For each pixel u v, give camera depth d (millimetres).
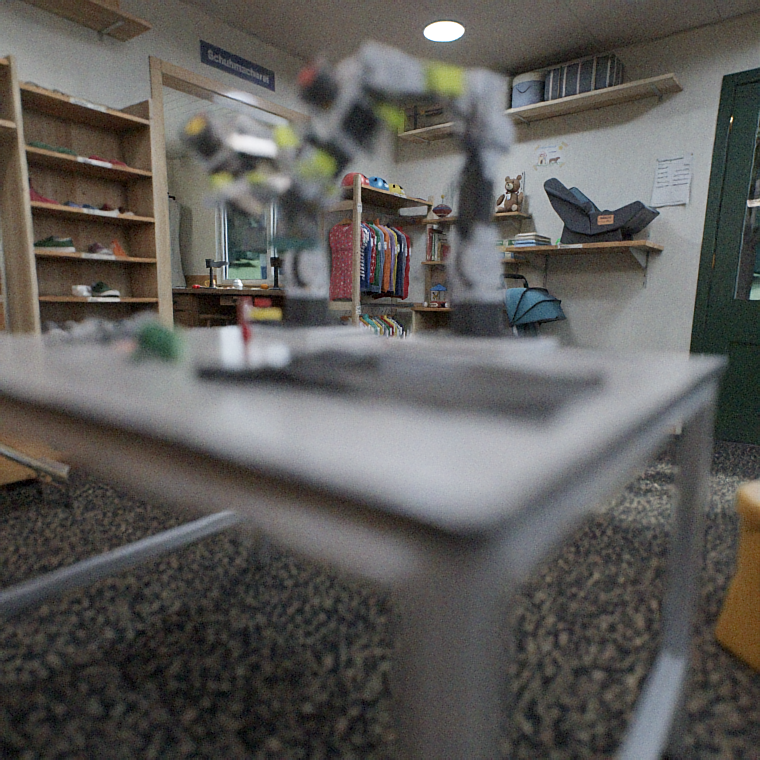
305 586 1651
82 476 2604
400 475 301
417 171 4684
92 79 2836
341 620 1483
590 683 1269
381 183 4122
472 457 338
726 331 3445
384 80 867
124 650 1354
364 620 1485
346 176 3999
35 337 1134
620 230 3404
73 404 482
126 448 456
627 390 606
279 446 354
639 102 3611
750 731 1153
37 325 2477
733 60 3299
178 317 6059
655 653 1384
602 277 3851
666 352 3656
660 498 2460
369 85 845
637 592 1665
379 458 332
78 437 504
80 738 1096
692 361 918
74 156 2526
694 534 988
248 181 991
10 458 2050
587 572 1775
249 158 998
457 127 1047
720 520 2233
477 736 304
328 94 833
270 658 1327
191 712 1159
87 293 2689
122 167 2693
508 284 4281
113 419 443
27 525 2060
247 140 1057
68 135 2749
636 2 3112
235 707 1173
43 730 1116
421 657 294
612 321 3840
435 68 919
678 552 1006
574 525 2140
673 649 1038
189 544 1915
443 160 4521
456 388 570
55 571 1727
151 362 770
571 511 389
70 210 2534
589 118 3804
